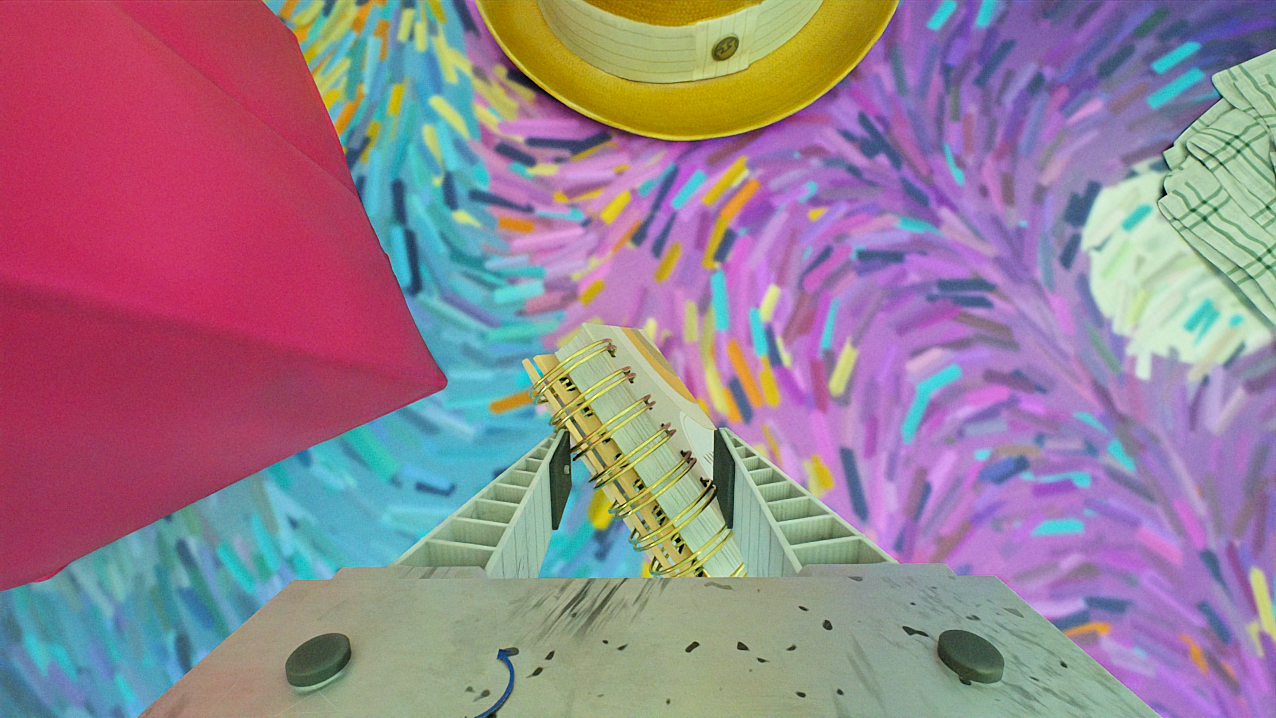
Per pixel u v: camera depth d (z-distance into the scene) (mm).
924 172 306
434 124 312
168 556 282
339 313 200
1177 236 300
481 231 304
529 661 53
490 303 298
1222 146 295
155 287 119
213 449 199
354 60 318
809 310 296
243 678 51
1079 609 275
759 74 313
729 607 61
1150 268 298
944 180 305
